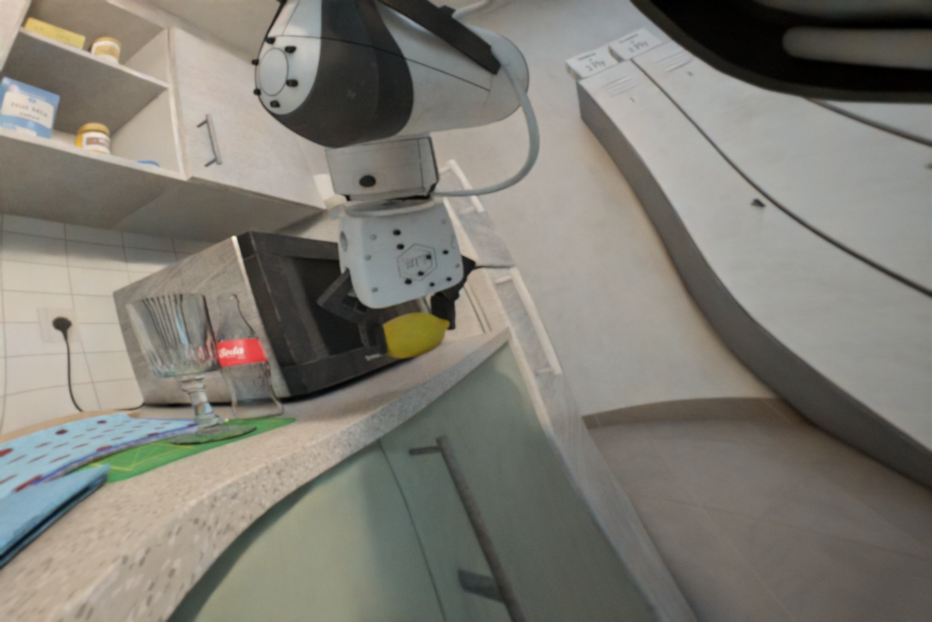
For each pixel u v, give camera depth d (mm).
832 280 872
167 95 858
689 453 1070
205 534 135
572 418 893
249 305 508
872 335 833
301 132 215
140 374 602
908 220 852
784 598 738
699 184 1084
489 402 517
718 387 1214
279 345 469
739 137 1038
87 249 783
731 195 1018
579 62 1534
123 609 112
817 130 953
